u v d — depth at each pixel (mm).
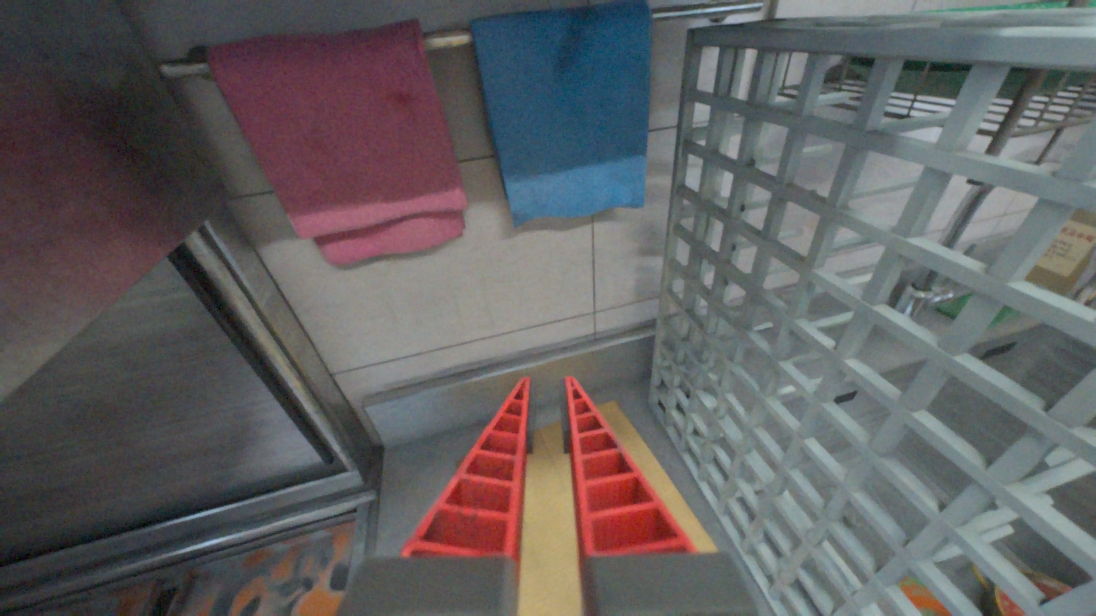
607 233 518
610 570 63
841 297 247
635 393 648
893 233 209
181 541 524
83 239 212
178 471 487
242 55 284
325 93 305
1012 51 150
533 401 129
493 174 436
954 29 166
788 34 240
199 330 394
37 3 217
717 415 429
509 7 356
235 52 283
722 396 409
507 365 586
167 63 282
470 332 551
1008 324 703
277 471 531
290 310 452
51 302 190
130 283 235
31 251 186
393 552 482
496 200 454
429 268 480
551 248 509
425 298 502
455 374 588
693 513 489
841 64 471
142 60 286
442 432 617
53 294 191
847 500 280
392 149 342
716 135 337
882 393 235
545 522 491
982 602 583
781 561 430
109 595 529
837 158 548
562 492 520
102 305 215
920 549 234
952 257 187
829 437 731
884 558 644
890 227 215
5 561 495
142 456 461
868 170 575
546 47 330
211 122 346
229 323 386
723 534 467
